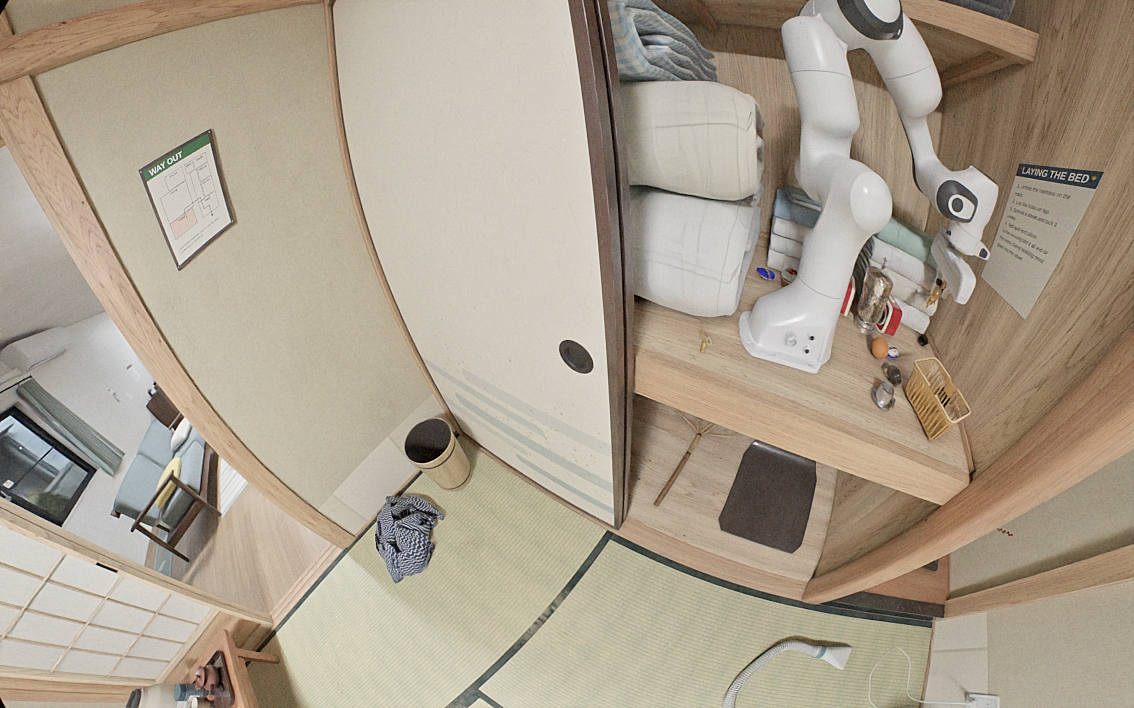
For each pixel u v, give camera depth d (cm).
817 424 37.8
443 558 94.3
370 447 101.2
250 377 51.5
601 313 42.5
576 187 32.2
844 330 52.9
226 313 39.8
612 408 54.5
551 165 31.9
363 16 19.9
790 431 42.2
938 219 33.8
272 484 58.9
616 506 84.5
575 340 49.3
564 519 106.9
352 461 94.0
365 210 68.6
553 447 82.0
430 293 70.8
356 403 92.5
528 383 67.4
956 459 19.6
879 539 40.3
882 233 43.7
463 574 89.6
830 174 26.7
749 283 70.2
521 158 33.2
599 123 25.2
